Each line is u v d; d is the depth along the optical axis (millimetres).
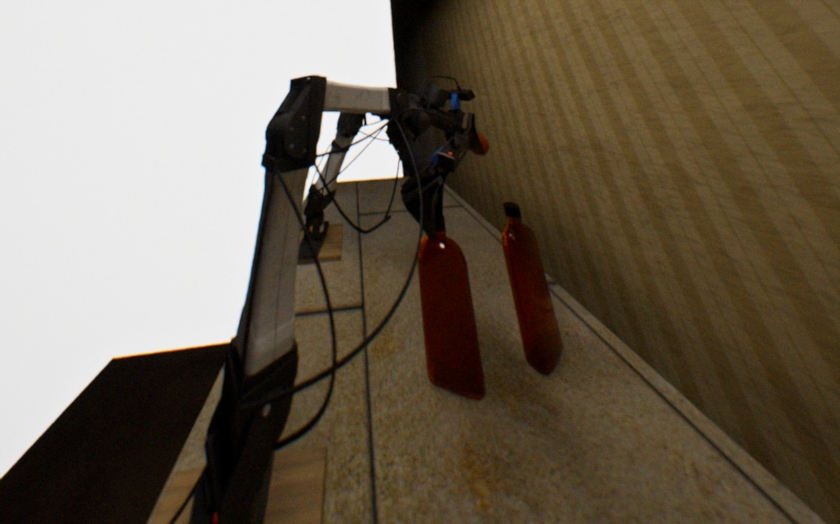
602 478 272
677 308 434
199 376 1072
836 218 292
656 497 258
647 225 478
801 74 315
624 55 519
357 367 395
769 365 338
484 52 1065
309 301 530
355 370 391
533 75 778
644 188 483
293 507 253
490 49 1019
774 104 335
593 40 586
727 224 376
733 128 371
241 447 223
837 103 292
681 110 429
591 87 590
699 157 407
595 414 326
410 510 256
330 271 621
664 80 453
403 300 522
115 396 1010
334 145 794
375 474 281
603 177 561
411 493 267
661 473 274
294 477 273
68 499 746
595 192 580
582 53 614
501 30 945
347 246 724
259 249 272
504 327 453
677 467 278
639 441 299
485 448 299
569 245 648
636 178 497
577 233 625
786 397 325
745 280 359
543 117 737
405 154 486
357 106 454
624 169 518
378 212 935
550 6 713
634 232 500
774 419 334
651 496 259
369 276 597
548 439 304
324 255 665
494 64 990
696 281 410
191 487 269
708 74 397
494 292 534
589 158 595
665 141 451
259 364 249
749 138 356
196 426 330
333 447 305
